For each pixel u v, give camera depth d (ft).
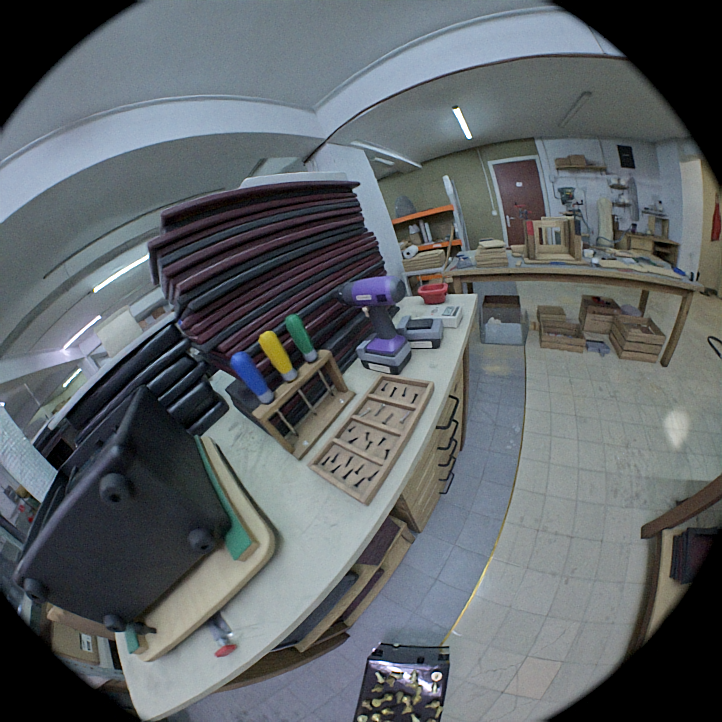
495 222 8.563
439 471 2.286
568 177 4.092
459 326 1.705
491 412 3.950
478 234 9.693
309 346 1.215
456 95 2.308
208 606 0.371
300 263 1.409
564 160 3.476
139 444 0.505
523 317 6.028
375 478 0.847
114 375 1.139
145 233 4.296
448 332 1.697
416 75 1.658
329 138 3.859
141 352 1.324
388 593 1.922
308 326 1.503
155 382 1.429
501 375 4.612
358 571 1.508
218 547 0.638
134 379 1.296
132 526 0.347
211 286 0.950
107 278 5.565
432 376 1.348
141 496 0.401
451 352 1.468
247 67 1.170
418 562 2.220
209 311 1.000
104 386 1.064
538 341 4.826
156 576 0.347
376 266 2.052
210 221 0.870
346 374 1.761
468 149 6.575
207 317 0.993
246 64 1.085
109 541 0.257
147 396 0.949
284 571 0.613
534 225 3.055
